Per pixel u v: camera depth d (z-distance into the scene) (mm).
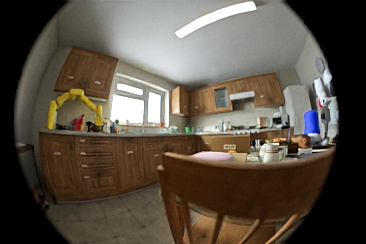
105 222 412
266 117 1717
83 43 804
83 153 704
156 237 399
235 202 73
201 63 1900
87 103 809
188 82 2823
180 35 1100
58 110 743
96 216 433
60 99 542
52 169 346
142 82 2135
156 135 1481
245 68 1807
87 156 740
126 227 448
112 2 365
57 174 382
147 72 2187
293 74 1048
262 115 1794
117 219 517
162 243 337
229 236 160
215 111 2412
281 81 1369
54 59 501
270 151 244
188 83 2886
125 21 754
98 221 382
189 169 128
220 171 96
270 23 431
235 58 1555
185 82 2825
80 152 681
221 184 91
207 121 2843
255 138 815
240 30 846
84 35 663
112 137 1008
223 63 1802
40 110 446
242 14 545
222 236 173
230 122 2351
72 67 715
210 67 2018
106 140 951
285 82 1284
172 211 158
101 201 706
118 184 944
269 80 1434
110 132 1064
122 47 1265
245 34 886
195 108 2801
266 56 1170
